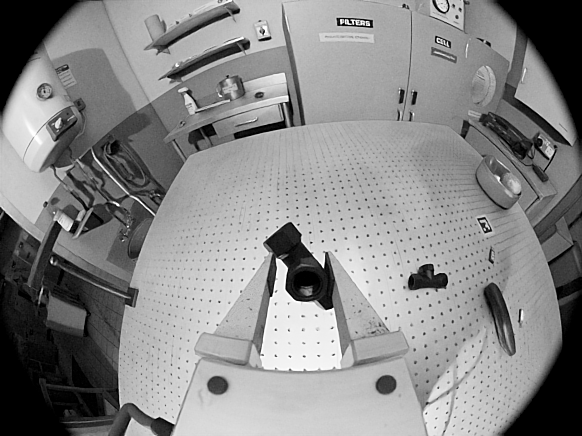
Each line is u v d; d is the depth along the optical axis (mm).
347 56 448
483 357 99
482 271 199
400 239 305
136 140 936
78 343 770
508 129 269
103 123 585
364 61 454
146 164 1078
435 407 90
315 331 246
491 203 270
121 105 698
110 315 1068
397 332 53
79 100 314
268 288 106
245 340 59
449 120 579
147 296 337
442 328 180
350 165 463
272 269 114
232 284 326
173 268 376
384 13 239
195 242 411
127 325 287
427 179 378
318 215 384
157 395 173
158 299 328
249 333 65
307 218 385
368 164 453
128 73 640
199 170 634
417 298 230
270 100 775
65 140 242
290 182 466
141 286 359
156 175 1205
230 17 558
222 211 456
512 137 260
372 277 278
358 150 504
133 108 828
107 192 711
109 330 953
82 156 446
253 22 621
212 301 310
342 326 73
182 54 729
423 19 191
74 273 169
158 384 195
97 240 615
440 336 173
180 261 385
